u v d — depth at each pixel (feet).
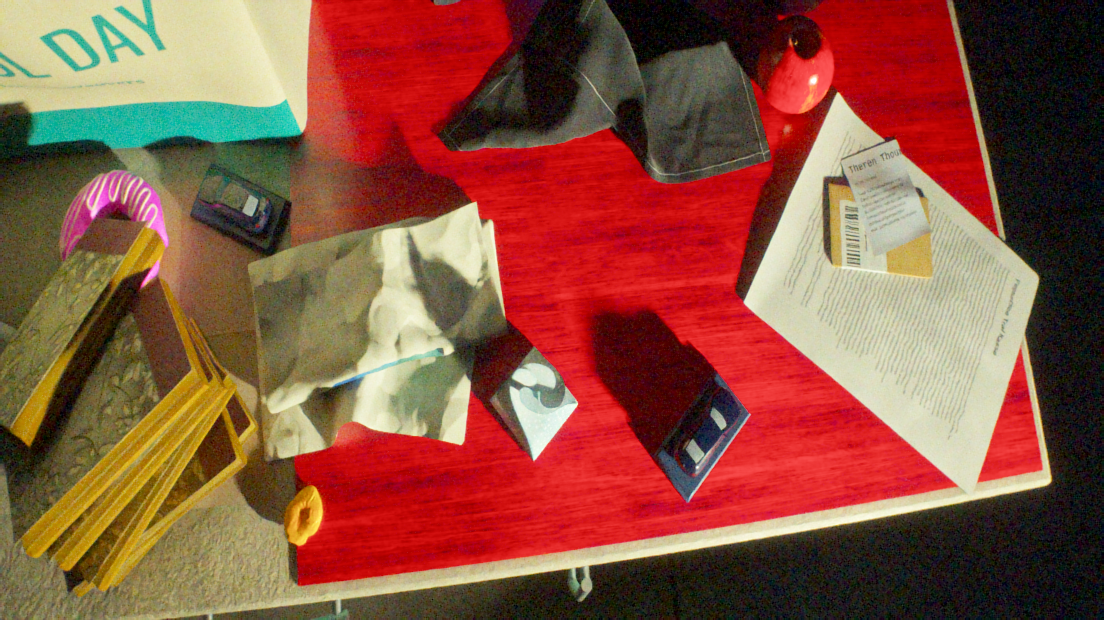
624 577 5.088
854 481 2.298
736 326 2.372
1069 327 5.688
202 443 2.034
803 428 2.321
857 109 2.559
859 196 2.478
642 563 5.115
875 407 2.348
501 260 2.362
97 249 2.033
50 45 1.715
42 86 1.920
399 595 4.966
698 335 2.357
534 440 2.198
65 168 2.334
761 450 2.298
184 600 2.104
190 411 1.886
